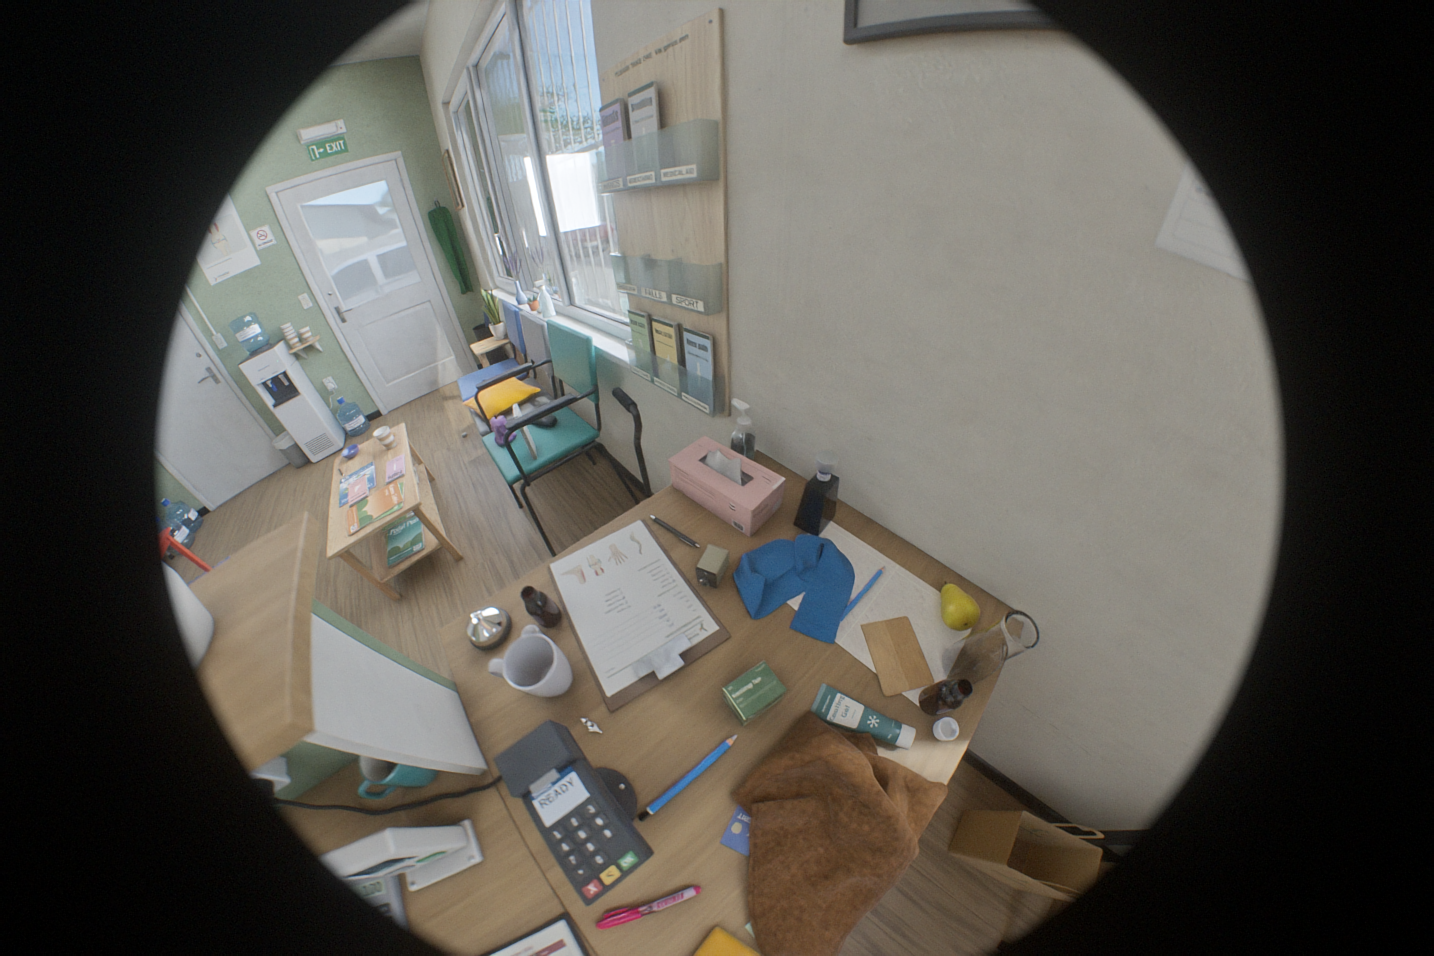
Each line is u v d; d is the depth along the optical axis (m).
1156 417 0.272
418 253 2.270
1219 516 0.239
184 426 1.382
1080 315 0.297
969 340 0.417
